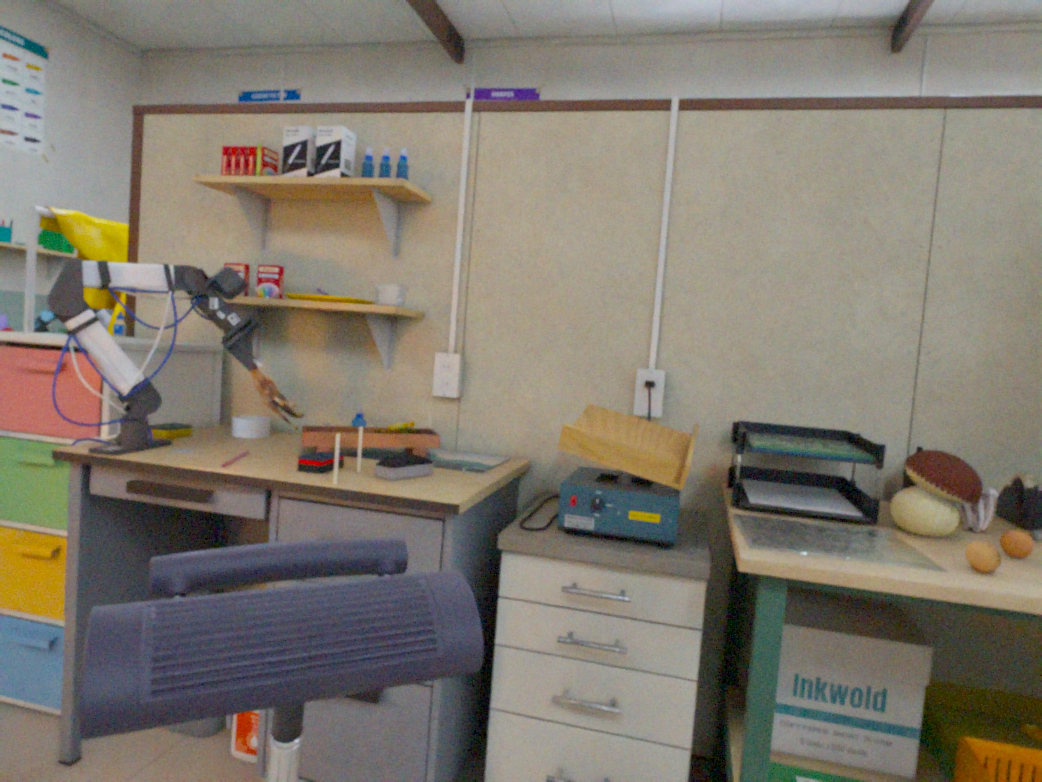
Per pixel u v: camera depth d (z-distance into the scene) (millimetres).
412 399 1999
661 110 1799
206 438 1849
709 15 4001
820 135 1711
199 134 2133
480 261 1933
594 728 1417
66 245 4500
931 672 1699
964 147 1637
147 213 2189
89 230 2346
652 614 1379
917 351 1678
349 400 2047
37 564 1784
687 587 1361
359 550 708
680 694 1372
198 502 1473
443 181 1950
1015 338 1627
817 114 1711
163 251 2181
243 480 1439
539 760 1448
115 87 5011
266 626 587
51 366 1716
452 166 1942
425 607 645
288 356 2089
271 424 2113
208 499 1497
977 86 3895
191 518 1966
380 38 4645
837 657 1429
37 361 1727
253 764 1683
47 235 4501
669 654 1374
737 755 1446
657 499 1407
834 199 1709
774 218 1744
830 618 1501
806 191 1724
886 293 1690
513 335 1919
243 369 2128
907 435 1691
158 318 2195
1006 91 3851
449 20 4301
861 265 1701
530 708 1448
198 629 565
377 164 1996
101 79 4891
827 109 1705
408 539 1388
